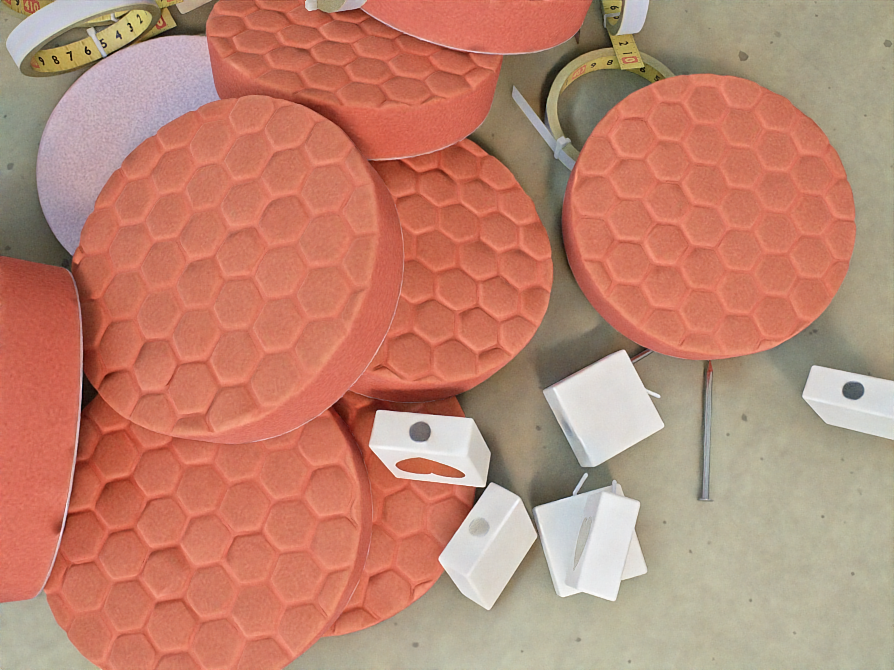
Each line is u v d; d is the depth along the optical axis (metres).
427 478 0.392
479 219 0.427
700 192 0.429
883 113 0.488
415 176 0.424
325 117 0.382
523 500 0.433
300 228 0.337
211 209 0.356
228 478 0.370
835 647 0.416
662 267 0.423
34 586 0.340
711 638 0.417
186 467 0.374
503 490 0.392
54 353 0.325
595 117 0.487
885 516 0.431
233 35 0.409
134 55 0.460
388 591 0.392
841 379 0.403
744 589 0.422
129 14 0.481
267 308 0.331
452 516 0.400
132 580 0.366
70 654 0.415
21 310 0.327
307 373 0.319
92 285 0.366
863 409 0.392
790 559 0.426
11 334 0.318
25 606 0.421
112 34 0.488
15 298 0.330
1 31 0.502
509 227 0.430
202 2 0.503
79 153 0.445
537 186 0.477
